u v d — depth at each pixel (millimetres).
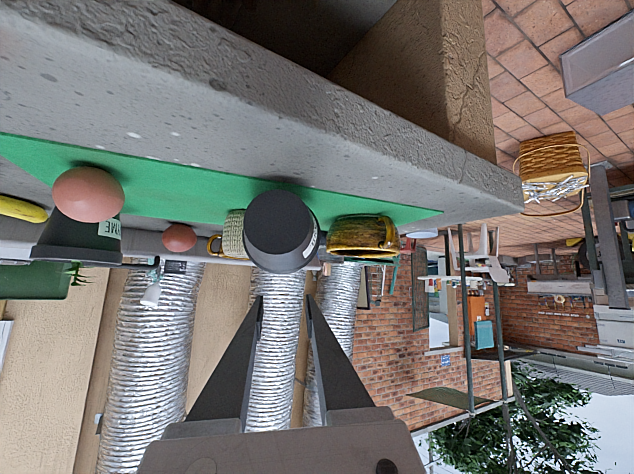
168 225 628
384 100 521
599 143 1748
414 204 412
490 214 450
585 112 1460
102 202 291
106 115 217
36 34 148
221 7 539
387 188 351
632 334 3882
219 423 108
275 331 3219
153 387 2540
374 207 423
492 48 1099
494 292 4114
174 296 2676
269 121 218
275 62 221
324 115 240
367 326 4996
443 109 408
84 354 2728
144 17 173
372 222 448
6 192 425
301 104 229
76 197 276
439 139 331
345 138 250
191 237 598
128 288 2644
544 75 1224
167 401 2622
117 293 3144
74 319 2727
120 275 3183
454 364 6134
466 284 3961
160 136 245
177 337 2688
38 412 2507
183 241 582
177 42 182
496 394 6823
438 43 433
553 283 4707
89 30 157
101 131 241
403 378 5270
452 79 419
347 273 3989
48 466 2491
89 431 2855
